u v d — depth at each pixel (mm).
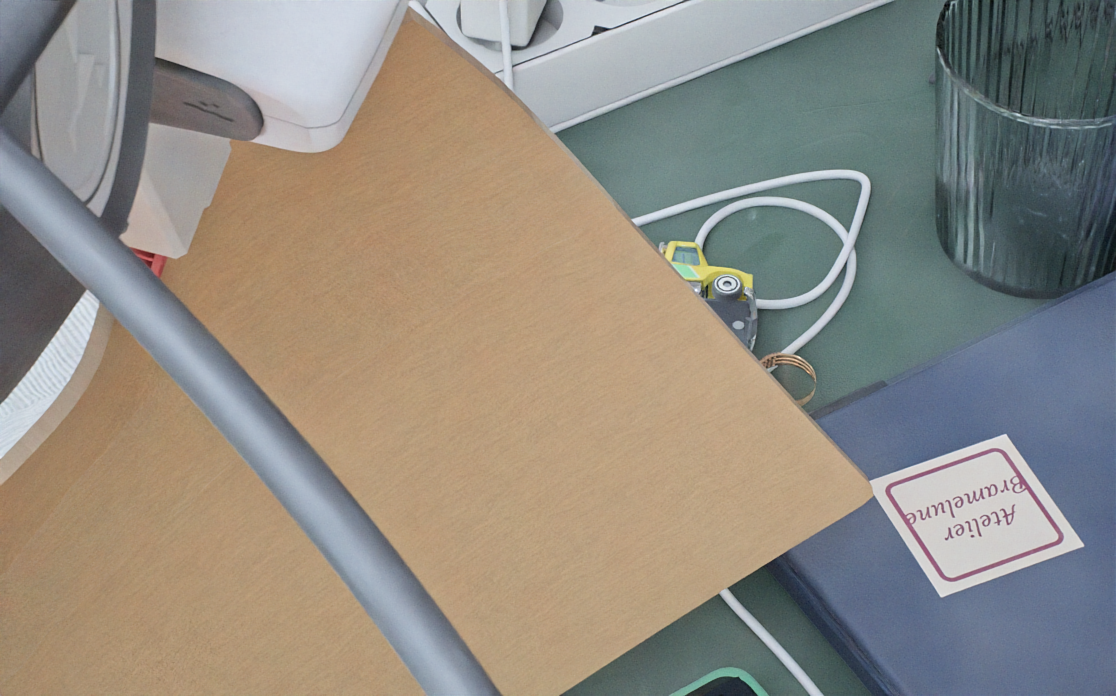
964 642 926
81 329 1046
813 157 1110
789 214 1089
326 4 416
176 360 266
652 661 951
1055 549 950
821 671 947
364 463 736
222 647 767
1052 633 927
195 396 266
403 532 766
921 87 1136
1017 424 987
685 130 1121
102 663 742
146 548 717
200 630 756
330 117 418
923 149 1112
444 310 699
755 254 1076
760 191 1098
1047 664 919
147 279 269
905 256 1074
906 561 948
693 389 764
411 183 650
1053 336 1014
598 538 804
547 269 700
